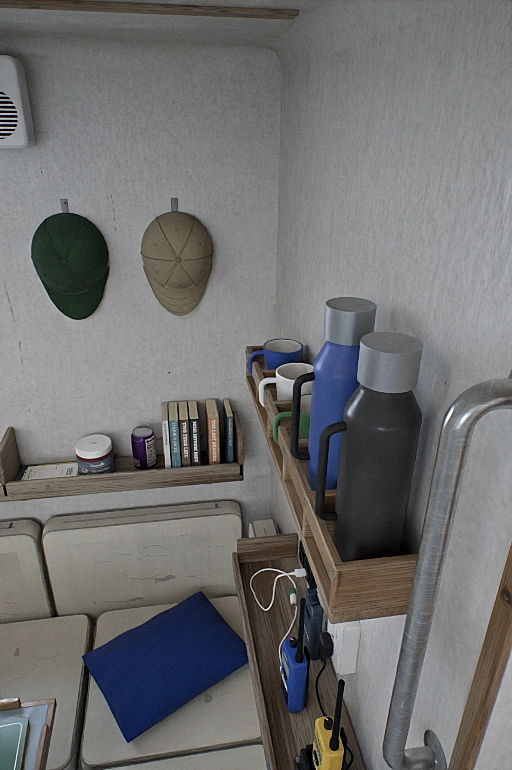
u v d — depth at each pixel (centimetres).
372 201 75.3
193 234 128.4
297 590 129.7
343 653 94.0
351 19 76.1
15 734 109.1
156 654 146.8
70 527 160.2
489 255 48.9
